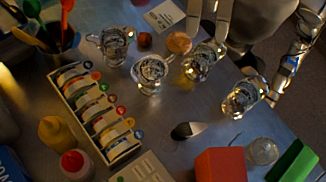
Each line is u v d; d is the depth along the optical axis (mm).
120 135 733
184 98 854
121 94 838
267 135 841
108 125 741
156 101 842
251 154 757
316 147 1804
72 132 709
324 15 774
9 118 779
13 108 789
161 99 845
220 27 592
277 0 786
